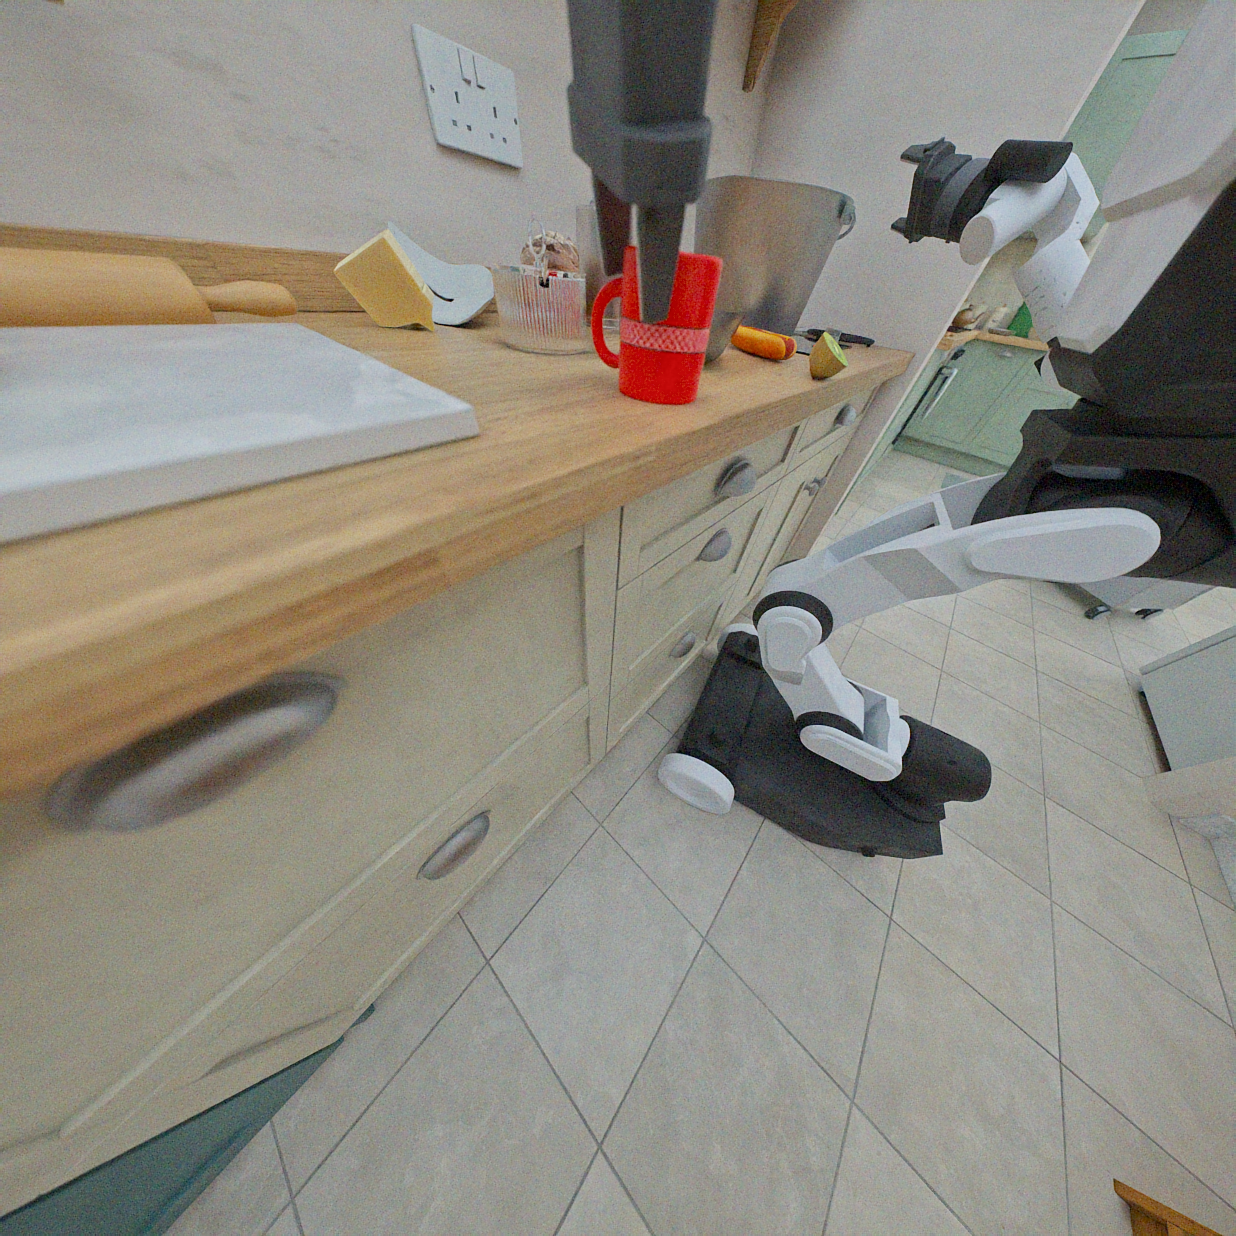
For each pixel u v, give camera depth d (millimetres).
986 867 860
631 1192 513
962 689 1258
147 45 302
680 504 411
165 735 138
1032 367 2419
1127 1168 566
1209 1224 536
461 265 511
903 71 663
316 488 150
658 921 730
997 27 583
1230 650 1122
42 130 290
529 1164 521
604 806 875
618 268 269
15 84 275
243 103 348
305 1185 493
